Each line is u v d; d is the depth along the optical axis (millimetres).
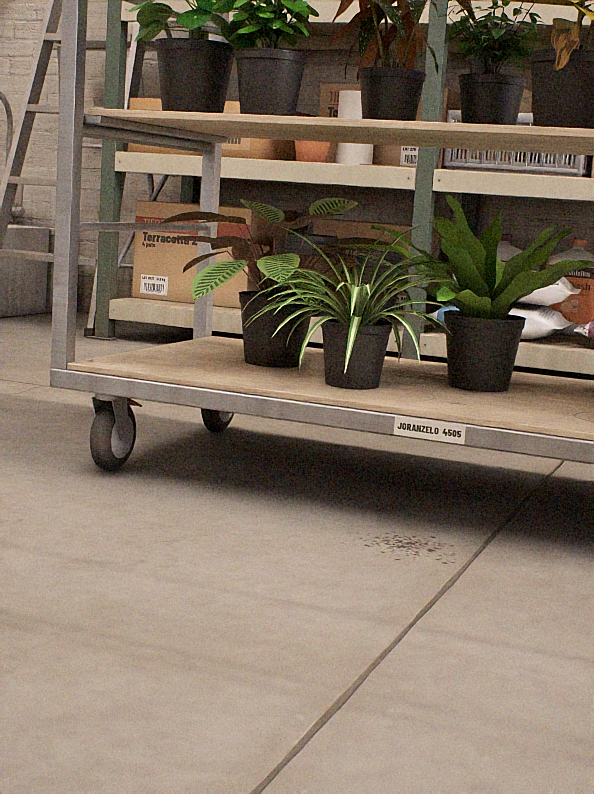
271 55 1871
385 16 2115
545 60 1795
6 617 1337
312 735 1095
